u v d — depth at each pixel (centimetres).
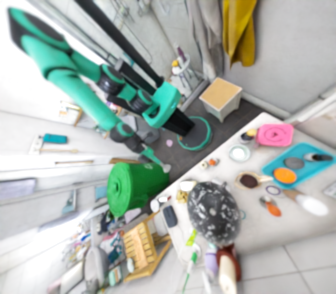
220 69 105.0
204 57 87.0
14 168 102.7
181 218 59.8
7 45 87.4
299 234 33.0
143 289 62.8
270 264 31.9
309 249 29.1
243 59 70.8
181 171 157.4
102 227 220.2
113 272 92.5
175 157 169.3
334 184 30.1
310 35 43.9
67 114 135.9
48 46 21.6
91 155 149.4
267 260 33.4
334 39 40.1
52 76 21.2
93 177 202.2
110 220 220.2
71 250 245.6
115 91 37.9
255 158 43.2
